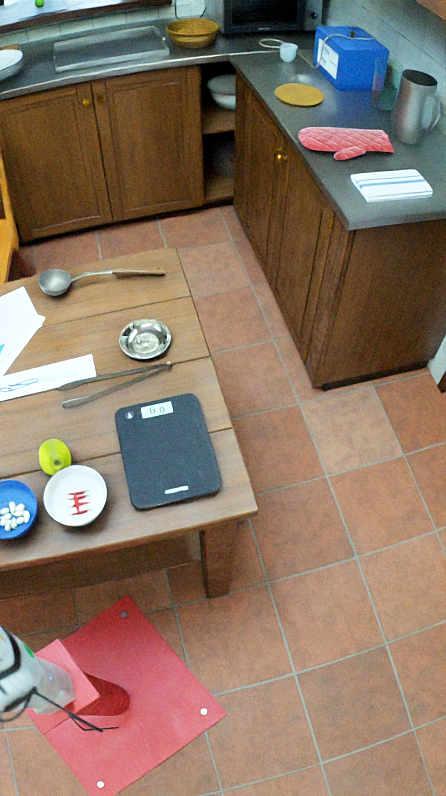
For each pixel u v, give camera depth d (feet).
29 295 4.312
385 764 4.485
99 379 3.831
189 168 7.862
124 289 4.308
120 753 4.628
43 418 3.694
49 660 3.123
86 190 7.728
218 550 4.137
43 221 7.981
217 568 4.575
